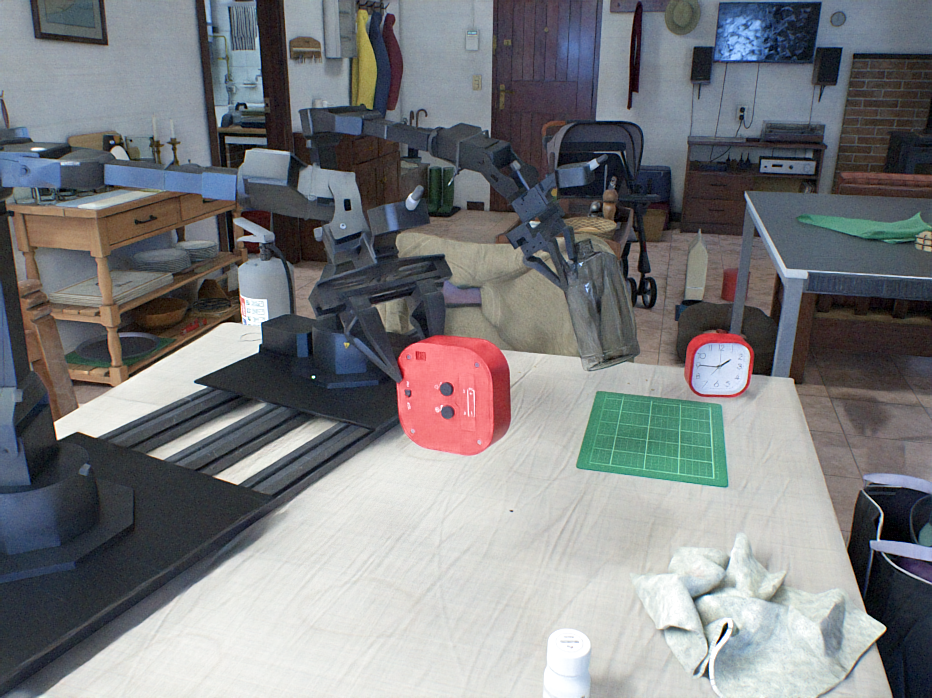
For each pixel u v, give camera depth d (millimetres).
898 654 1044
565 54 6644
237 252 3935
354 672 804
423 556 990
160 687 783
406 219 749
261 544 1011
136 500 1014
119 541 929
